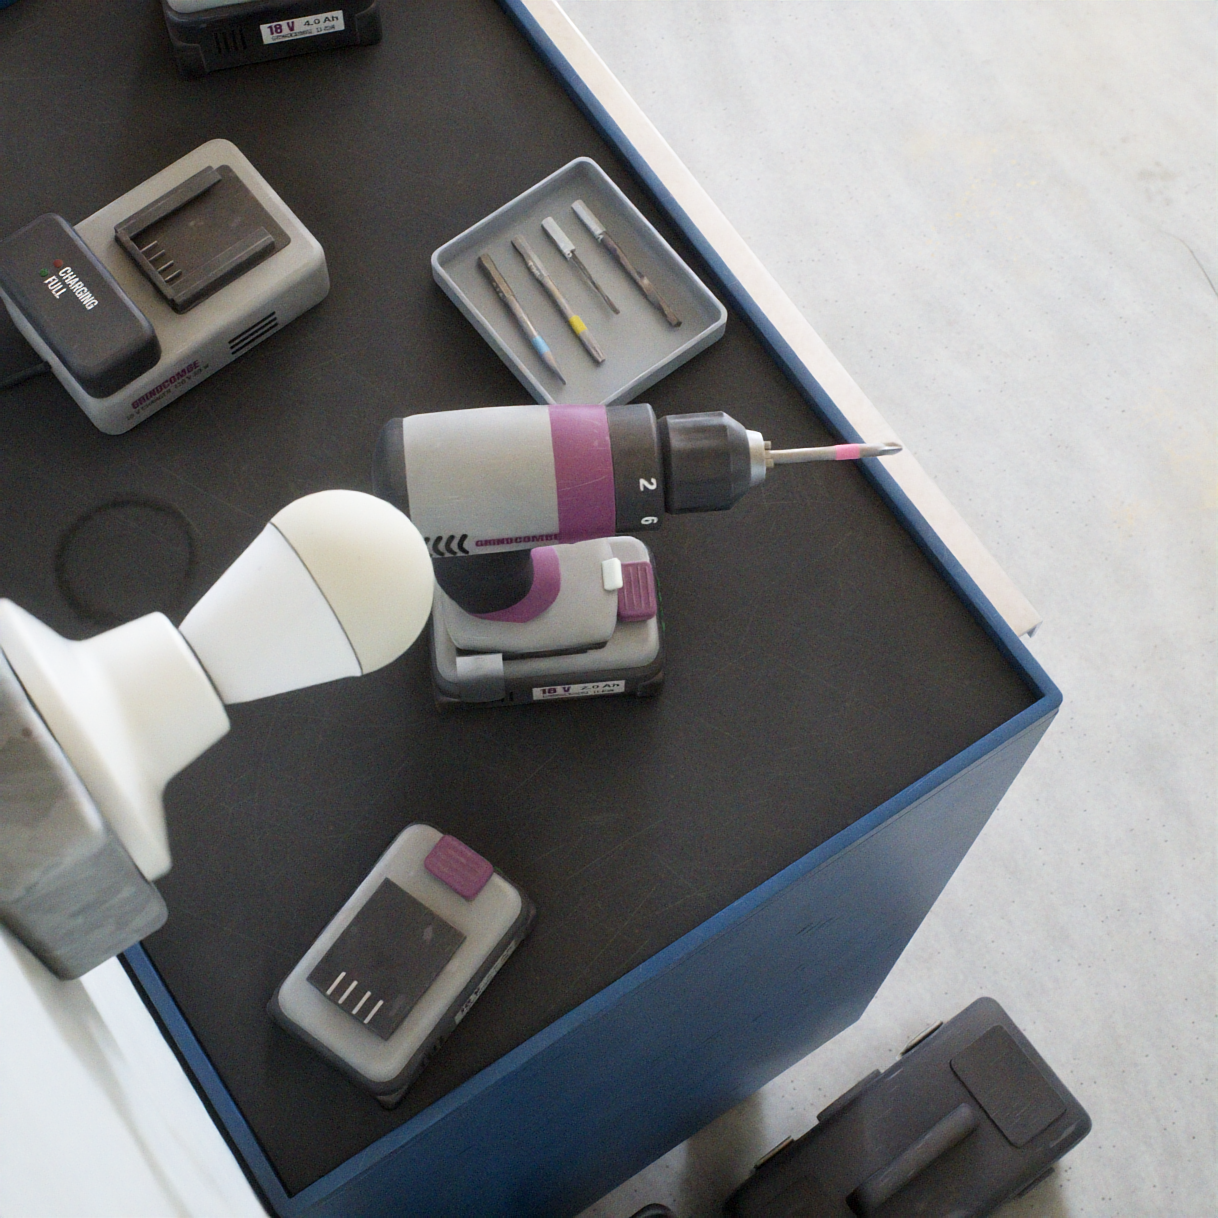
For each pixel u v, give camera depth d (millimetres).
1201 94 2393
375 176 1220
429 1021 1002
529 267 1193
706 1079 1557
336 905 1066
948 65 2402
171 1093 873
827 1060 1997
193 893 1067
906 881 1313
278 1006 1014
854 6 2429
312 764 1093
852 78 2394
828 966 1433
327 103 1237
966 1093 1860
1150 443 2235
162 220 1158
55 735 628
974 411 2246
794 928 1197
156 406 1153
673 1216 1594
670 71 2394
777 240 2317
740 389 1175
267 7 1202
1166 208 2339
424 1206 1231
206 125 1231
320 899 1067
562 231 1206
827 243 2317
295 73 1245
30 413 1162
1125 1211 1952
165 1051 989
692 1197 1950
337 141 1228
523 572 1012
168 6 1198
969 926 2045
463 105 1239
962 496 2210
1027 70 2401
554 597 1036
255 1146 1013
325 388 1171
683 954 1050
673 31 2413
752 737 1102
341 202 1214
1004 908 2052
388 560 675
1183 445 2235
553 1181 1512
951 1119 1834
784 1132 1972
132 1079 738
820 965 1403
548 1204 1616
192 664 665
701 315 1188
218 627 673
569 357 1177
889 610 1129
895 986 2023
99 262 1119
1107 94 2391
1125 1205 1954
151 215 1149
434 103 1239
